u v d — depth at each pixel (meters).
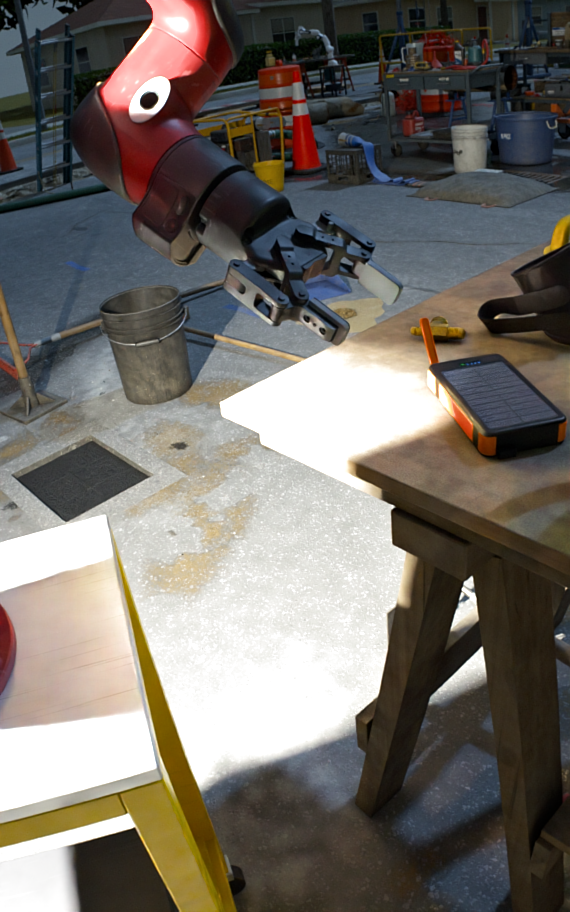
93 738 0.463
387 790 1.129
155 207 0.596
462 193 4.749
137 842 0.846
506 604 0.675
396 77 6.354
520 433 0.619
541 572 0.567
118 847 0.842
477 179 4.843
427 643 0.853
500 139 5.730
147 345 2.497
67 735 0.468
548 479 0.589
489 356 0.744
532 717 0.756
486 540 0.601
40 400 2.749
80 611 0.576
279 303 0.537
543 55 7.622
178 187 0.582
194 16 0.572
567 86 7.691
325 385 0.793
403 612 0.815
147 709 0.496
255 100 13.499
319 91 15.515
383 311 3.142
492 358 0.740
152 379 2.586
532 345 0.816
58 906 0.776
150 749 0.451
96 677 0.512
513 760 0.775
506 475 0.603
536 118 5.418
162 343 2.530
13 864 0.829
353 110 10.175
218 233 0.581
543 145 5.577
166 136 0.588
